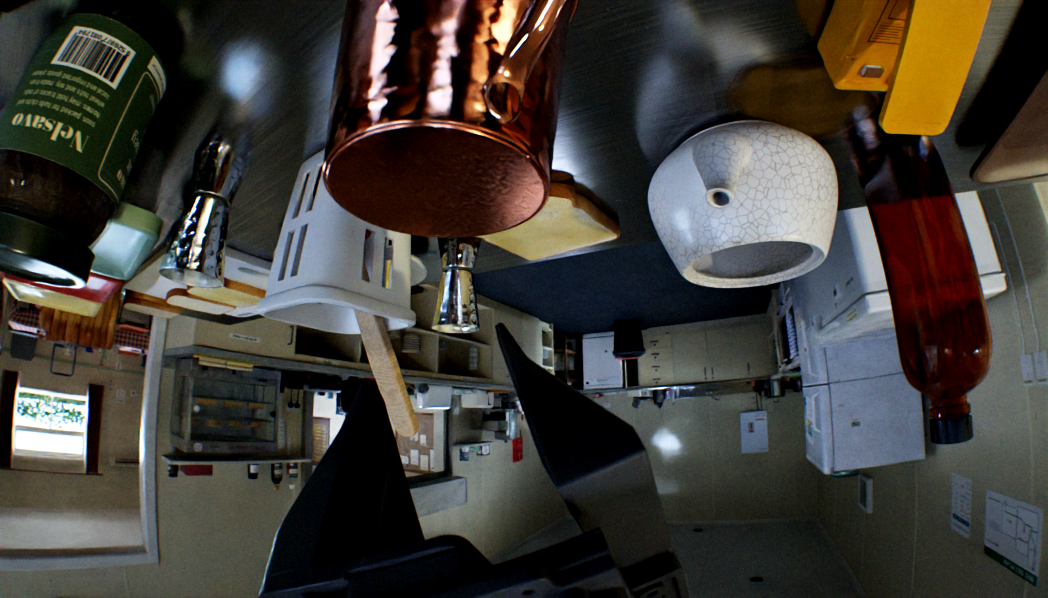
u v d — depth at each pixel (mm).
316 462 6431
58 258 94
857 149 231
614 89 202
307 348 2734
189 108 181
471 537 4049
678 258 243
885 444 1688
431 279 524
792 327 2810
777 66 172
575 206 312
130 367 4572
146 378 1713
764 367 4898
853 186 279
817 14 136
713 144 181
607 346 5982
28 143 78
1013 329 904
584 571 68
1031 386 793
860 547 2576
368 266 290
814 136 225
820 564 3101
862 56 127
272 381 2067
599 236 368
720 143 179
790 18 142
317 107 203
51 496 3007
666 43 168
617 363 5849
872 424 1753
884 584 1924
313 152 244
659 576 96
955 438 176
